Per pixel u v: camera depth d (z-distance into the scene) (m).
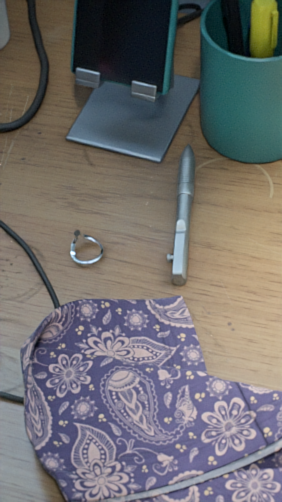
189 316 0.813
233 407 0.754
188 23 1.003
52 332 0.797
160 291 0.834
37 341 0.794
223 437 0.747
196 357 0.794
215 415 0.754
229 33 0.884
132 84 0.875
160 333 0.806
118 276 0.843
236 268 0.844
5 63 0.982
